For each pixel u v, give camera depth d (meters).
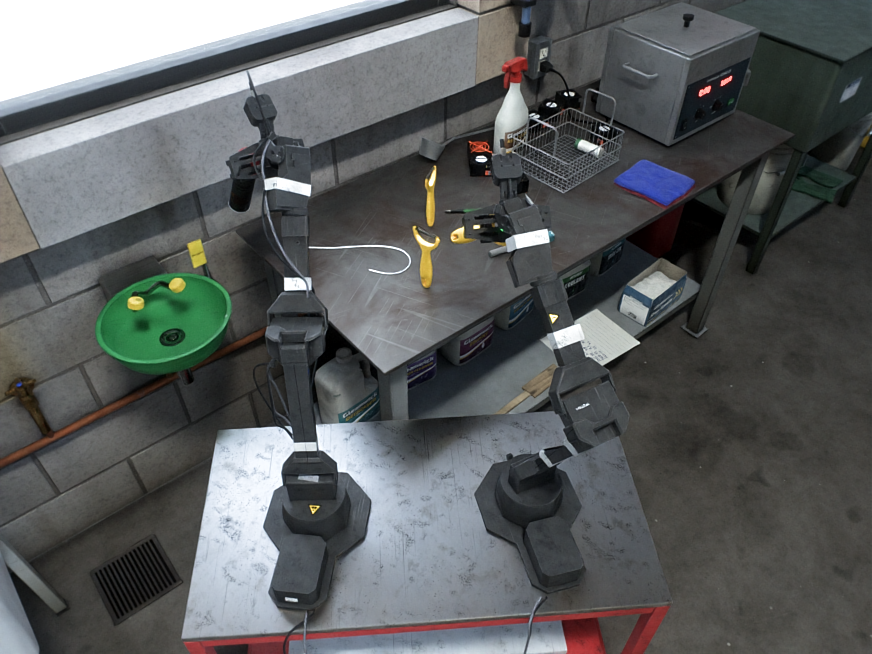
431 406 2.229
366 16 1.790
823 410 2.476
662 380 2.573
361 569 1.329
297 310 1.201
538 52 2.174
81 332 1.724
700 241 3.186
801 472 2.286
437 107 2.089
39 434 1.807
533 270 1.063
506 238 1.184
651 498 2.212
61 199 1.420
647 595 1.297
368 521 1.403
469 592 1.299
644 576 1.324
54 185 1.395
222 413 2.217
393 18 1.847
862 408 2.484
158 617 1.922
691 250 3.137
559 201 1.879
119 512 2.156
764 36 2.507
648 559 1.349
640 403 2.493
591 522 1.406
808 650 1.871
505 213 1.119
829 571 2.036
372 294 1.601
